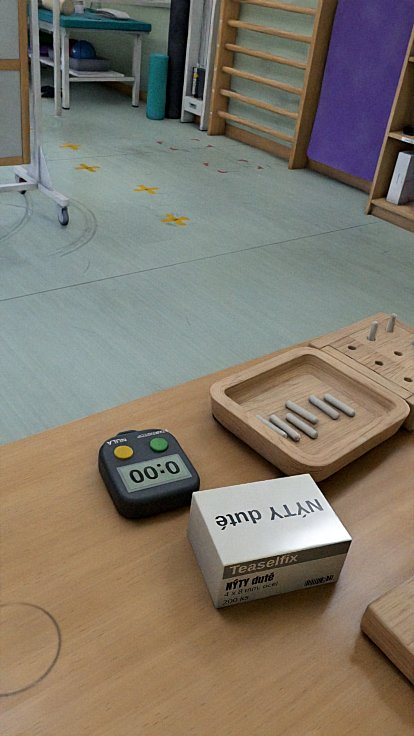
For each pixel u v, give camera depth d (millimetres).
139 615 365
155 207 3146
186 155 4046
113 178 3471
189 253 2700
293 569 377
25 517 417
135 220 2963
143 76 5285
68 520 419
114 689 327
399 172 3262
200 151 4170
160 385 1845
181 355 1998
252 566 361
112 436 497
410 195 3369
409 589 371
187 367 1942
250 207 3308
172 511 436
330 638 366
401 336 628
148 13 5013
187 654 348
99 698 322
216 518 381
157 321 2167
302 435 500
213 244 2817
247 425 482
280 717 324
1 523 411
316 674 346
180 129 4644
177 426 516
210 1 4407
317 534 379
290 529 380
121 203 3141
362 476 489
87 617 360
